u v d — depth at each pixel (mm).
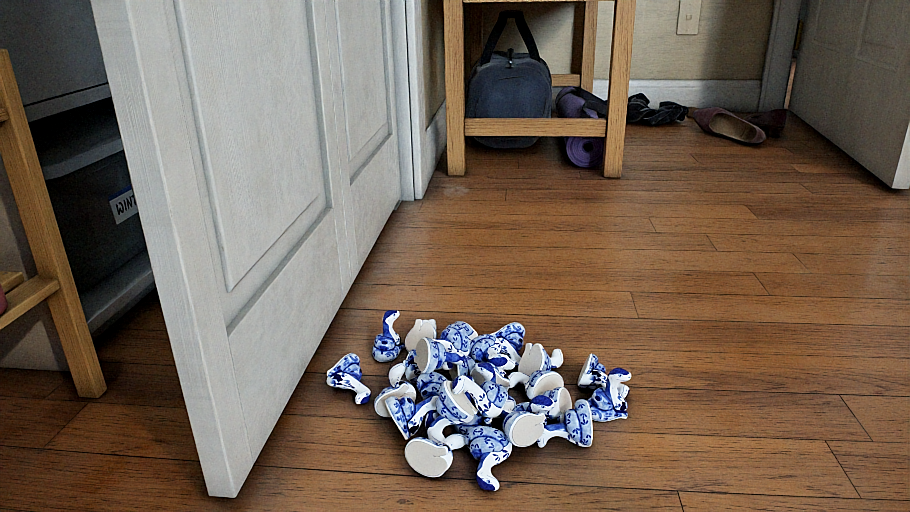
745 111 2185
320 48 794
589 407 642
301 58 739
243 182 592
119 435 683
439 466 607
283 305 691
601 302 941
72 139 934
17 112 608
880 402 707
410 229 1226
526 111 1649
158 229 468
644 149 1741
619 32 1367
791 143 1779
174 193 464
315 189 804
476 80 1678
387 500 593
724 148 1738
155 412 719
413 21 1229
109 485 614
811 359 790
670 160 1636
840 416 687
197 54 500
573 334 859
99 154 875
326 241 843
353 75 972
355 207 989
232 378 568
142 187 454
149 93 428
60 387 766
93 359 732
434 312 923
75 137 946
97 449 662
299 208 747
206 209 533
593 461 635
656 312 910
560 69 2209
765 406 707
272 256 681
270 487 610
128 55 415
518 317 905
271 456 650
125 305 934
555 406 667
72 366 726
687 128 1965
